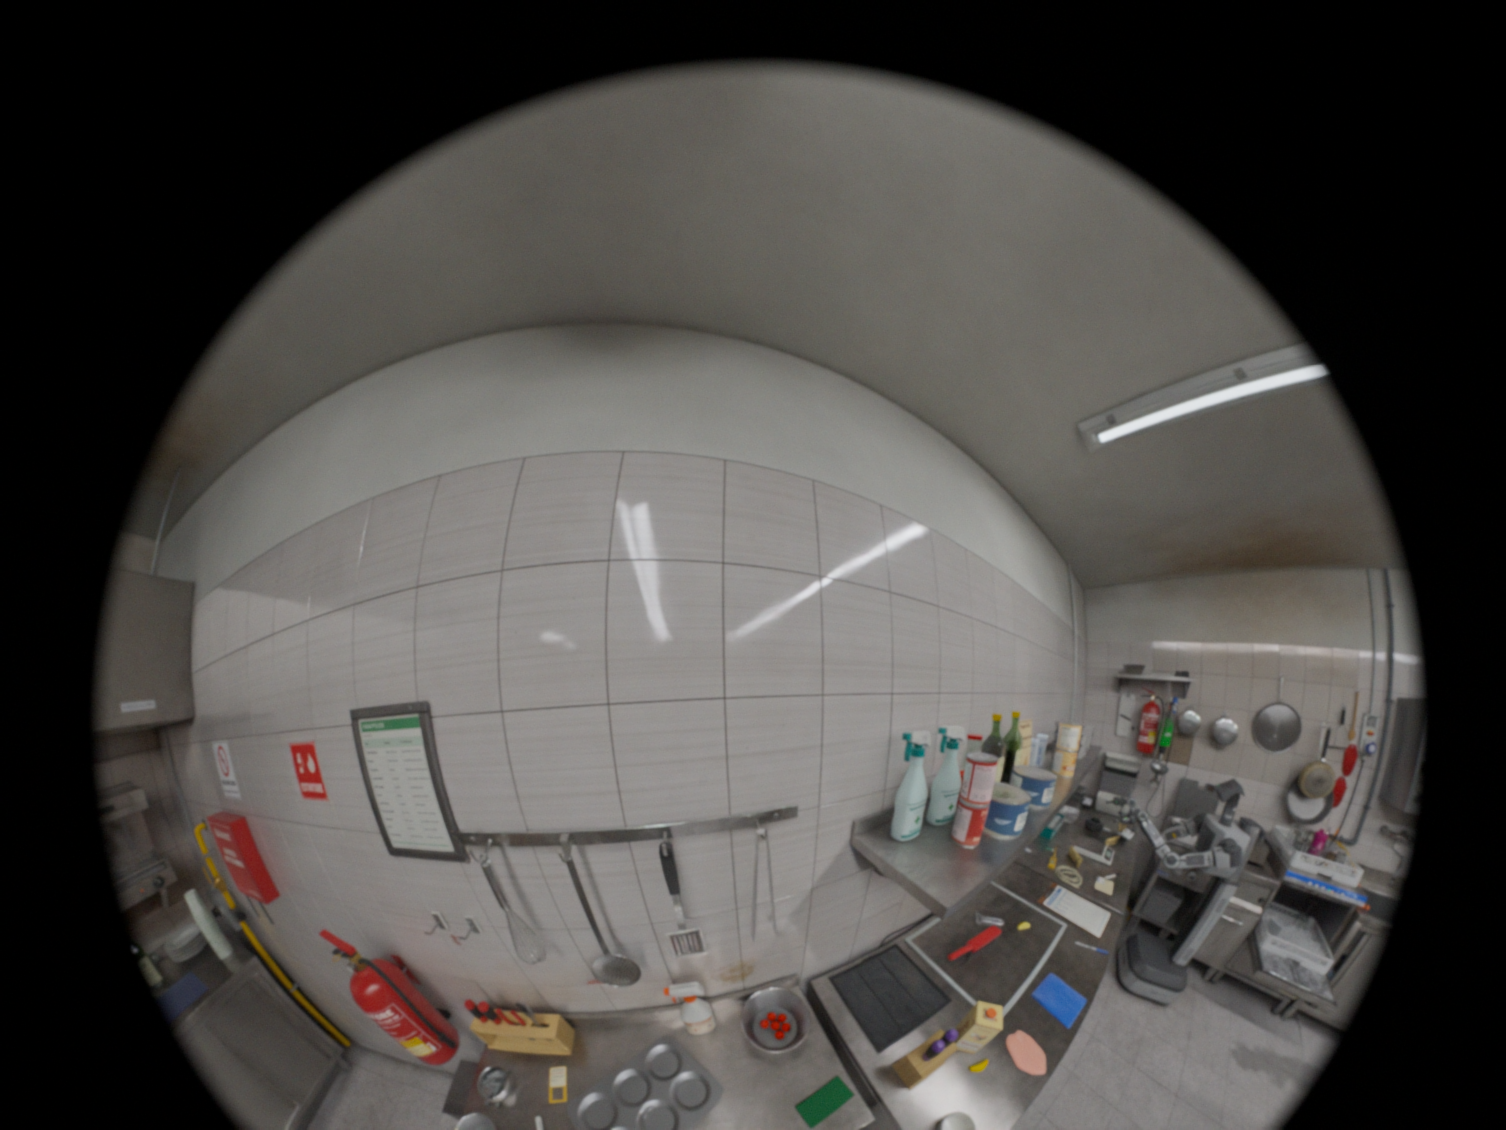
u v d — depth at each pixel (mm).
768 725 500
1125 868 620
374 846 233
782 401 401
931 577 600
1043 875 857
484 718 330
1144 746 943
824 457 457
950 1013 432
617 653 398
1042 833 1145
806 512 465
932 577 602
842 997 572
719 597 439
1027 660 876
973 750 763
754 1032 478
